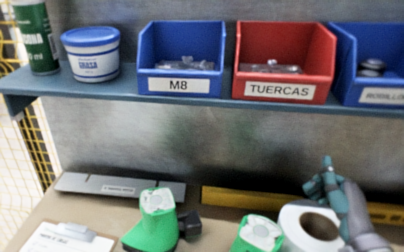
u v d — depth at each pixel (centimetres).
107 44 53.1
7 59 81.7
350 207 45.4
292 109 47.0
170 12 58.7
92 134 81.5
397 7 50.8
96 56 53.4
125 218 75.2
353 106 45.2
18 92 56.3
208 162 78.9
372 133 64.9
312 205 63.8
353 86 43.5
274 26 55.7
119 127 78.1
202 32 59.1
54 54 60.8
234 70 48.2
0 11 76.8
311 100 46.0
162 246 62.1
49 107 79.0
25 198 204.8
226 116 69.7
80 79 56.9
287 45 57.1
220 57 51.2
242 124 70.1
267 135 70.5
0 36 77.9
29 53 58.6
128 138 79.7
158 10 59.0
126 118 76.0
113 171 88.3
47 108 79.4
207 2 56.3
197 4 56.9
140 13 60.0
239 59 60.8
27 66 66.8
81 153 86.6
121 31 63.0
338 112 45.8
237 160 76.6
